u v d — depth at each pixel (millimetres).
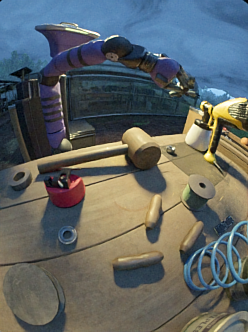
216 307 60
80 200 214
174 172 313
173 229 186
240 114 203
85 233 171
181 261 139
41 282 81
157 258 130
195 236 152
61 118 472
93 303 88
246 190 271
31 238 143
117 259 129
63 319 58
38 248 134
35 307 50
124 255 150
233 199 240
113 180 272
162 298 95
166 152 396
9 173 249
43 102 378
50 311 54
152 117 3461
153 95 3157
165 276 123
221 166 368
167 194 251
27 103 423
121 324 65
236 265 97
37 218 174
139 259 130
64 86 525
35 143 568
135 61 205
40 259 122
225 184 289
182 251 142
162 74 224
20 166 277
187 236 157
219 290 83
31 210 184
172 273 125
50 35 241
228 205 226
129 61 207
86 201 221
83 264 132
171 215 209
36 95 454
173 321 62
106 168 303
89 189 245
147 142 264
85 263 133
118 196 238
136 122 3248
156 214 186
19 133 1108
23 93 379
